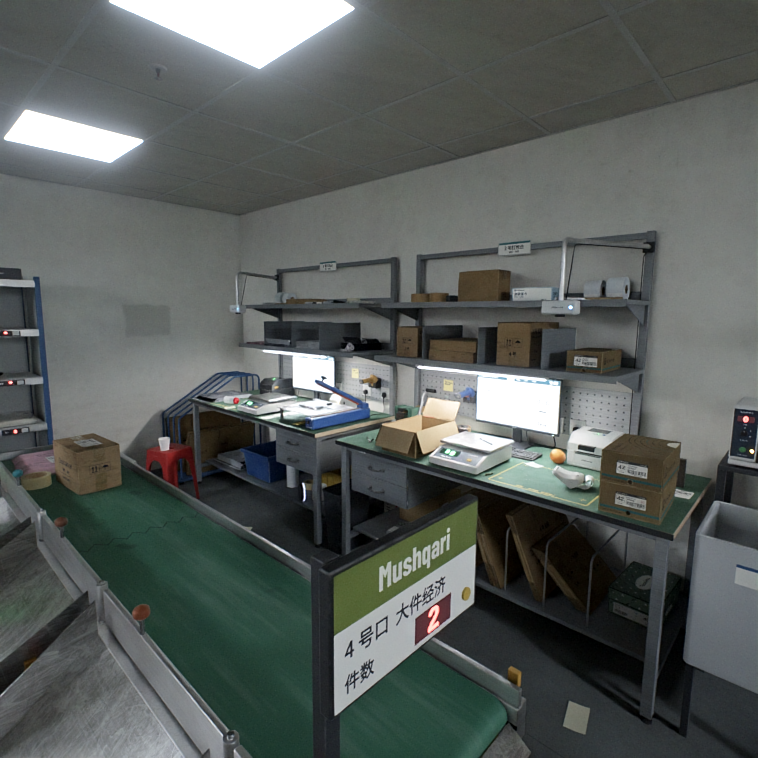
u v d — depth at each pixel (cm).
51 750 92.5
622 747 172.1
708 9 155.3
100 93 218.3
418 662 104.4
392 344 350.6
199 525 170.8
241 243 489.5
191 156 305.2
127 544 156.5
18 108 234.4
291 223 429.5
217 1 152.6
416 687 97.4
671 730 179.3
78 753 89.9
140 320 426.1
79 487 196.9
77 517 176.7
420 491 270.1
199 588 131.8
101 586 115.6
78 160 315.1
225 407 383.0
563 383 271.5
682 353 230.0
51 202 369.4
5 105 231.9
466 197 303.6
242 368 506.6
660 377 237.4
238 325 498.2
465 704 93.2
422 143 279.0
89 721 94.8
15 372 362.4
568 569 229.7
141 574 138.6
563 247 204.0
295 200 420.1
